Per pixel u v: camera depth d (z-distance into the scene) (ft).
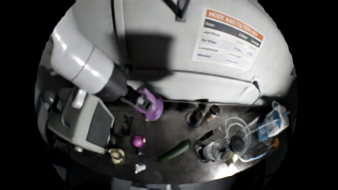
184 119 1.909
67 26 0.166
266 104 2.027
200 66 1.283
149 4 0.668
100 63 0.402
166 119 1.886
